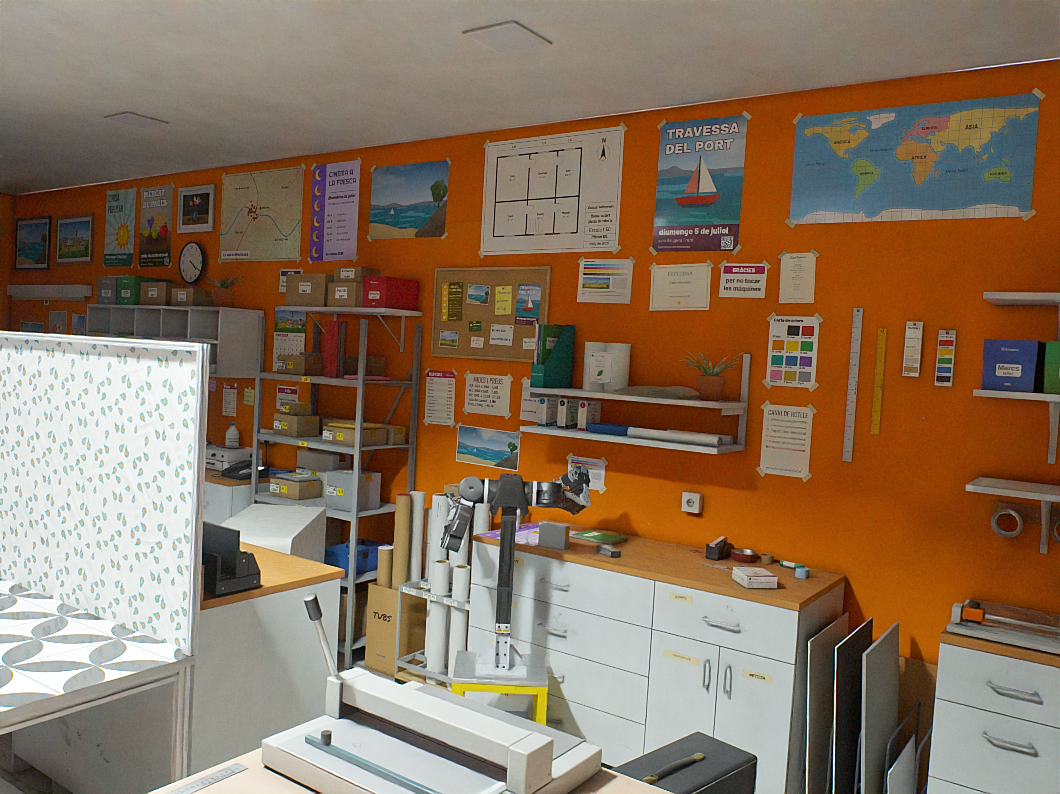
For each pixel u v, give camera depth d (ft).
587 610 11.686
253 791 4.832
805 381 11.932
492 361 15.083
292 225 18.115
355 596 15.557
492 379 15.079
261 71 12.462
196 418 7.477
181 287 19.436
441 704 5.182
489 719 5.008
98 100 14.476
